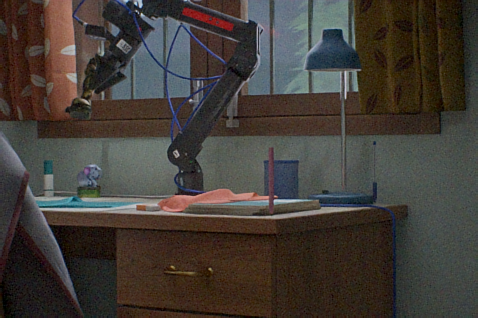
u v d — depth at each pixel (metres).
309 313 2.310
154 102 3.007
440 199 2.590
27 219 2.210
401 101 2.554
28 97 3.173
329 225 2.324
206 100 2.724
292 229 2.205
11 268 2.301
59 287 2.322
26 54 3.157
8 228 2.150
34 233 2.217
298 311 2.274
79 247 3.090
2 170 2.155
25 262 2.309
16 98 3.150
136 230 2.367
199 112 2.726
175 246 2.314
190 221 2.261
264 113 2.826
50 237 2.248
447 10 2.473
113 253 3.027
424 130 2.598
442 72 2.464
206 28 2.721
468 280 2.559
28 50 3.102
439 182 2.591
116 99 3.076
